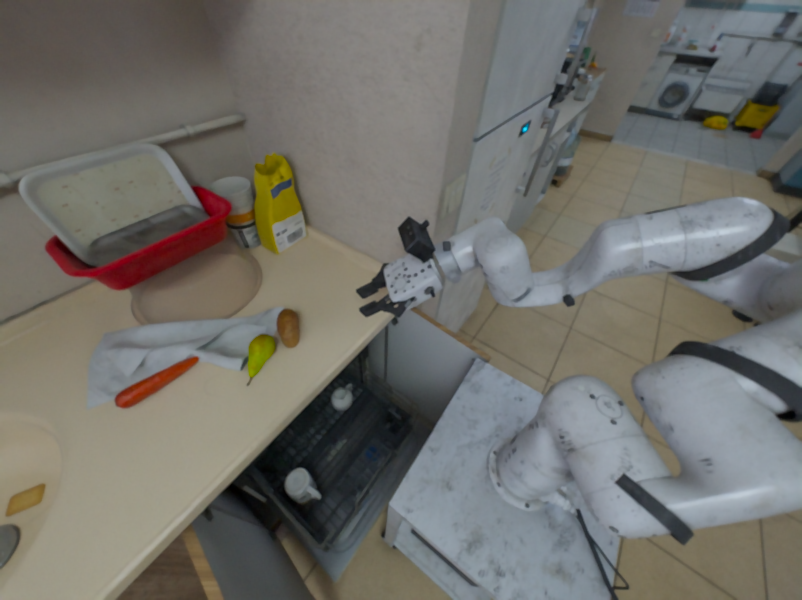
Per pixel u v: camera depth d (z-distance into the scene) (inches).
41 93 23.69
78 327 29.47
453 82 19.58
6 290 27.15
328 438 44.20
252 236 37.45
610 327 75.88
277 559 34.07
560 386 15.52
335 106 26.50
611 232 15.73
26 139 24.14
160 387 24.86
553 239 101.30
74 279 30.68
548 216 111.23
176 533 19.54
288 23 24.54
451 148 23.08
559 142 84.13
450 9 17.43
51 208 25.42
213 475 21.18
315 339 29.31
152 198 30.24
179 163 33.38
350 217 34.28
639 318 78.22
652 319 78.11
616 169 141.58
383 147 25.91
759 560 45.54
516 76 29.14
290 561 38.91
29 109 23.59
